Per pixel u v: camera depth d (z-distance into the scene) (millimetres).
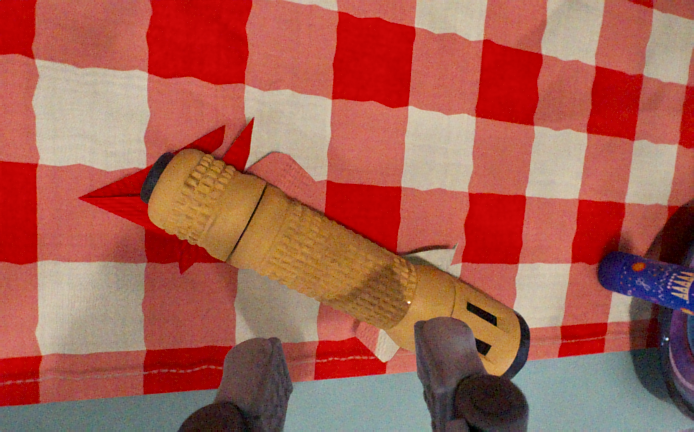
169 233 112
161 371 133
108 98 119
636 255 177
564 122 171
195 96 126
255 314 140
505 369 137
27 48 111
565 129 172
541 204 173
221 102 129
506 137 163
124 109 121
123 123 121
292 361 147
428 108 151
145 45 120
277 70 133
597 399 199
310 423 153
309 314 146
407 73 147
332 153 142
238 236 109
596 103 175
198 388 137
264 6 129
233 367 86
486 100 158
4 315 117
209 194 107
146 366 131
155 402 134
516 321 142
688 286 149
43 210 117
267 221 111
